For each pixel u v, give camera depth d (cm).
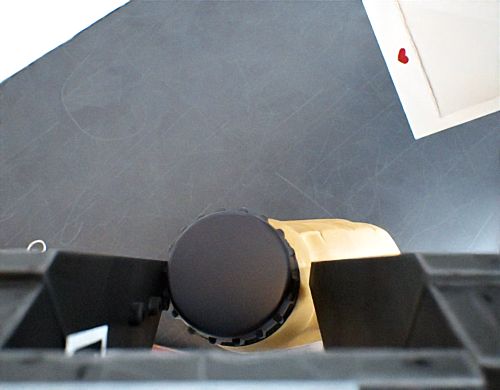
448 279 5.7
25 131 43.8
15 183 41.7
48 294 5.6
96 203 40.0
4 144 43.5
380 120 40.2
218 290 12.6
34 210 40.4
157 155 41.2
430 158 38.3
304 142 40.2
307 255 16.1
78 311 6.6
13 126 44.2
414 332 6.1
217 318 12.3
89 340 7.0
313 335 17.9
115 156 41.7
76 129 43.3
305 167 39.2
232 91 43.0
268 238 13.0
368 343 8.1
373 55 42.9
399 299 6.6
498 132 38.6
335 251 17.0
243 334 12.2
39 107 44.7
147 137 42.1
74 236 39.0
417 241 35.8
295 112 41.4
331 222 19.8
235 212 13.5
